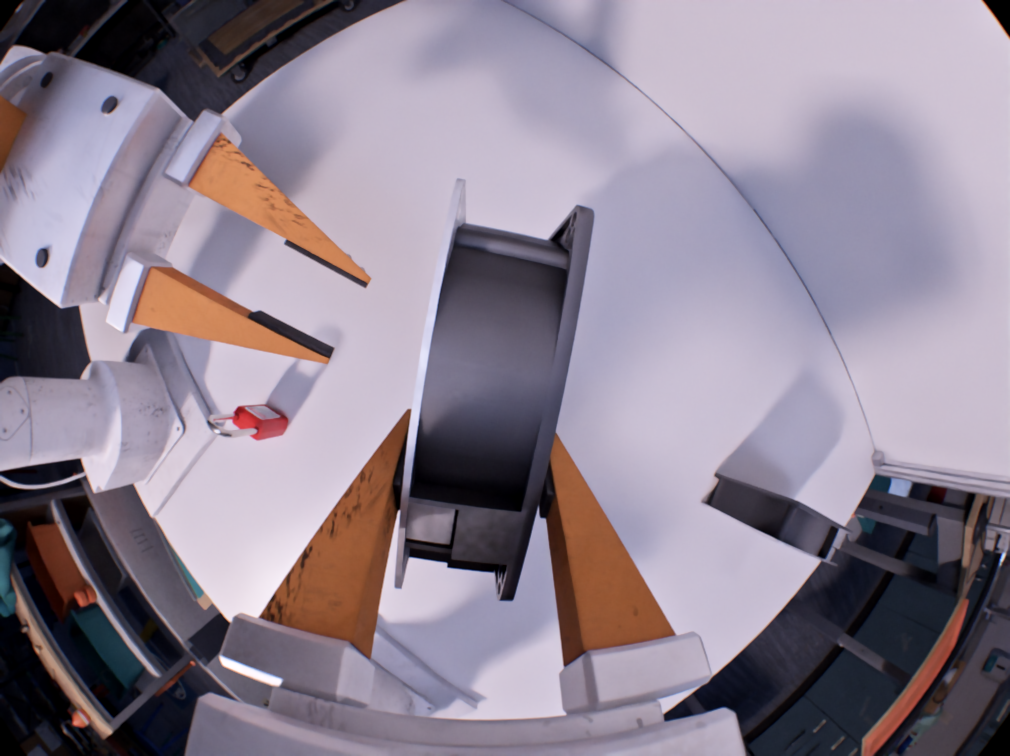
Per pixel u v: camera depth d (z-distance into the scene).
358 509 0.073
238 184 0.076
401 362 0.300
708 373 0.314
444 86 0.314
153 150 0.054
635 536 0.304
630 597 0.060
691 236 0.320
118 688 0.379
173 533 0.275
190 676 0.924
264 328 0.093
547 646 0.294
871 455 0.327
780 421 0.317
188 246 0.291
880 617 0.944
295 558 0.285
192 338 0.288
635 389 0.309
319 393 0.294
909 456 0.260
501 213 0.310
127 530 0.781
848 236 0.229
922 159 0.102
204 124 0.062
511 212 0.311
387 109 0.310
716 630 0.304
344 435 0.294
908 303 0.194
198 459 0.283
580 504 0.082
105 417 0.186
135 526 0.834
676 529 0.306
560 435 0.304
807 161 0.219
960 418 0.160
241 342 0.091
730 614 0.305
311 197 0.301
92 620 0.424
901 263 0.182
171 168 0.062
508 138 0.314
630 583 0.063
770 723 1.015
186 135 0.061
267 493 0.287
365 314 0.300
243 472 0.286
